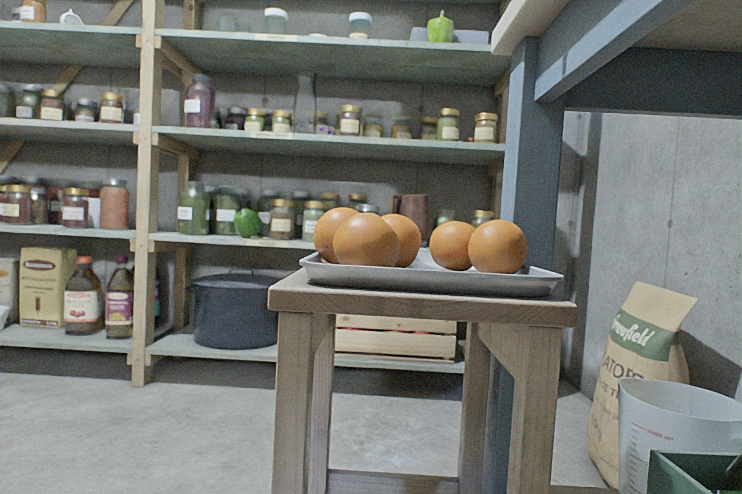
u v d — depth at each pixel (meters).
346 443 1.216
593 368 1.621
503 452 0.678
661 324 0.994
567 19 0.546
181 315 1.805
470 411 0.688
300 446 0.439
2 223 1.642
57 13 1.829
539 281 0.433
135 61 1.736
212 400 1.448
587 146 1.768
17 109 1.740
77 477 0.997
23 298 1.691
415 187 1.835
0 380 1.514
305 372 0.435
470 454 0.691
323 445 0.695
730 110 0.667
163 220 1.862
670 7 0.366
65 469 1.024
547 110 0.652
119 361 1.768
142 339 1.511
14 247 1.880
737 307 0.993
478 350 0.683
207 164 1.847
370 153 1.678
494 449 0.682
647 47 0.665
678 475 0.399
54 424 1.232
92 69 1.837
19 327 1.681
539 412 0.432
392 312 0.421
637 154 1.418
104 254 1.874
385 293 0.423
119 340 1.586
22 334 1.593
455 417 1.421
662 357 0.965
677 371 0.961
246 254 1.862
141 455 1.100
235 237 1.565
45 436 1.165
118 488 0.966
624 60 0.666
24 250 1.692
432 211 1.839
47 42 1.585
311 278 0.455
